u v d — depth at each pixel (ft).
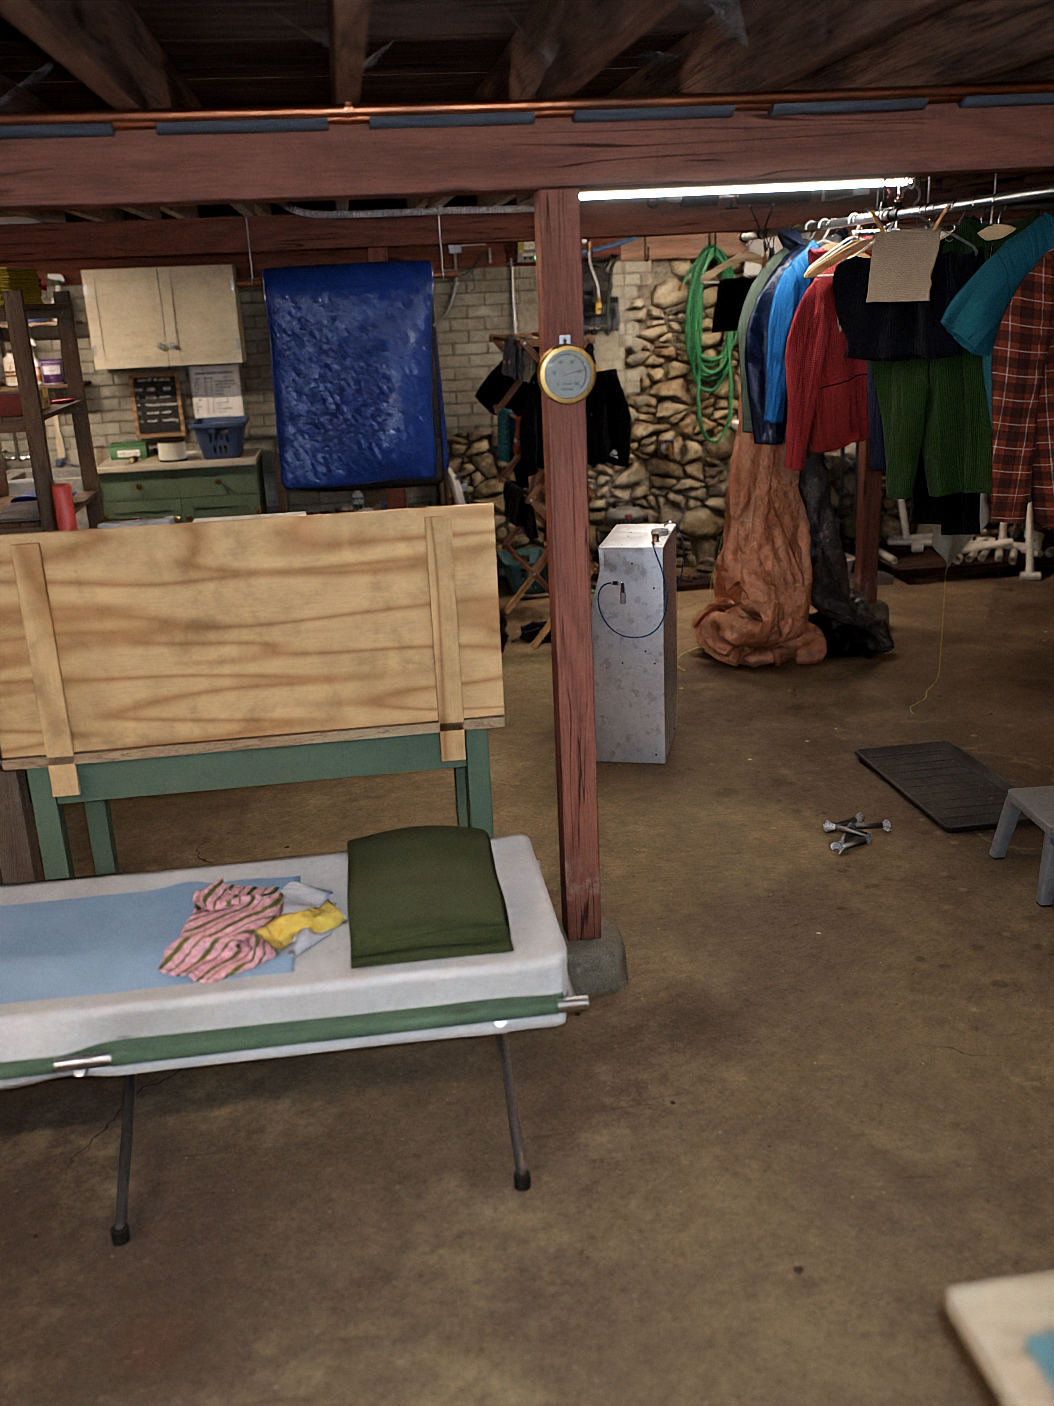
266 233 18.285
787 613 18.902
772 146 9.037
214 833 14.356
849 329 13.094
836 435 16.517
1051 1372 3.634
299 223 18.305
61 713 9.512
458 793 11.989
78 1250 8.131
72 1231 8.300
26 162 8.427
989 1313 3.859
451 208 17.564
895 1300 7.435
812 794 14.652
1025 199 11.792
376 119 8.157
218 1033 7.918
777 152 9.053
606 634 15.439
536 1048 10.020
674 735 16.758
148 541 9.273
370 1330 7.391
